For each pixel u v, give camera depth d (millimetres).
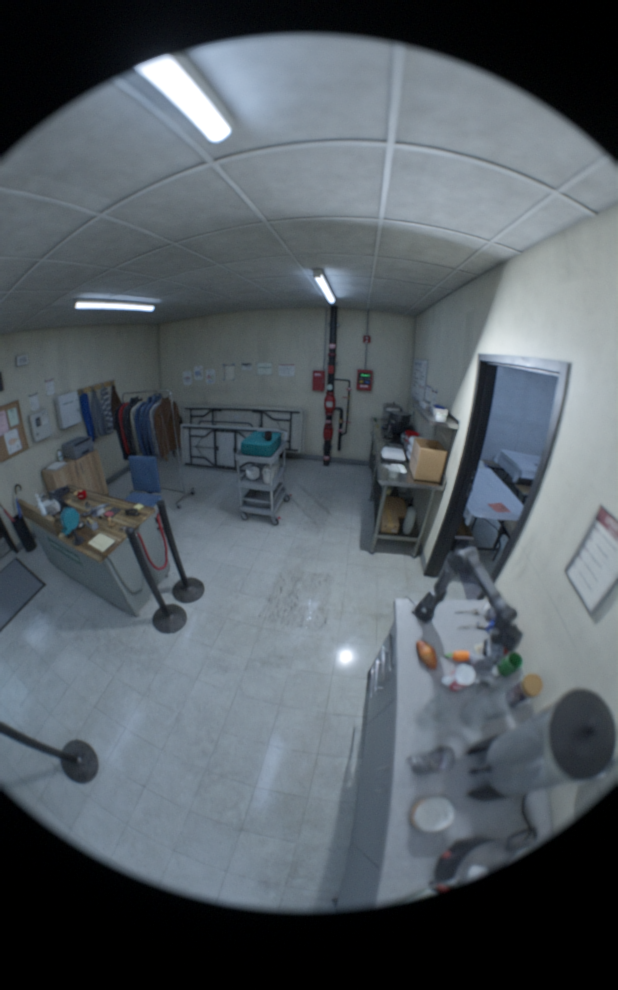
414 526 2743
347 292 2677
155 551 2042
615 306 335
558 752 153
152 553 1999
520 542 982
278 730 1122
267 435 2943
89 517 1768
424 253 1223
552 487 795
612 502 450
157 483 2723
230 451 4329
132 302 2219
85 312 2059
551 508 786
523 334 960
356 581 2380
